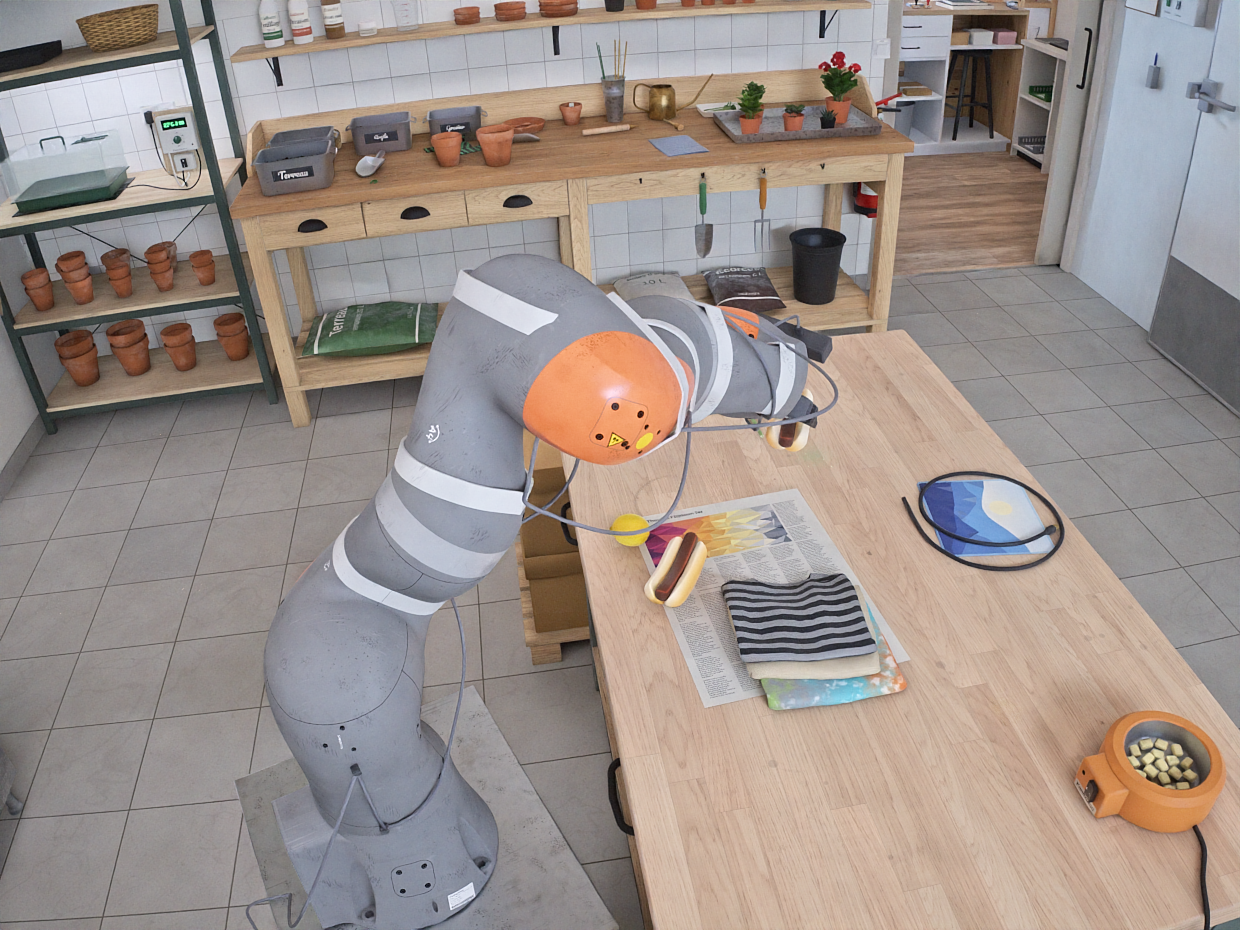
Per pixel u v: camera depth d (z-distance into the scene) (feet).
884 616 4.427
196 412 12.336
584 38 11.707
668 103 11.806
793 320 12.269
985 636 4.275
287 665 3.010
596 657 7.627
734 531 5.008
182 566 9.679
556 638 8.184
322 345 11.811
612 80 11.550
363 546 2.959
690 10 11.029
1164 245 12.242
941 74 19.022
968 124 20.975
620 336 2.591
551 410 2.564
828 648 4.100
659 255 13.570
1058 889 3.202
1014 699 3.955
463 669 3.596
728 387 3.364
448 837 3.645
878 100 12.688
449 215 10.617
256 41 11.099
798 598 4.456
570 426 2.567
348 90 11.631
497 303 2.610
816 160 10.861
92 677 8.379
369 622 3.111
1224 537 9.156
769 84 12.304
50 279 12.326
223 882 6.609
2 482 10.900
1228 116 10.232
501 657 8.424
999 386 11.824
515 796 4.196
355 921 3.675
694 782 3.723
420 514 2.794
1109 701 3.897
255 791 4.256
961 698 3.984
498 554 2.948
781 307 12.238
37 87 10.899
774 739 3.876
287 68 11.350
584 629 8.256
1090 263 14.076
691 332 3.064
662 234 13.398
